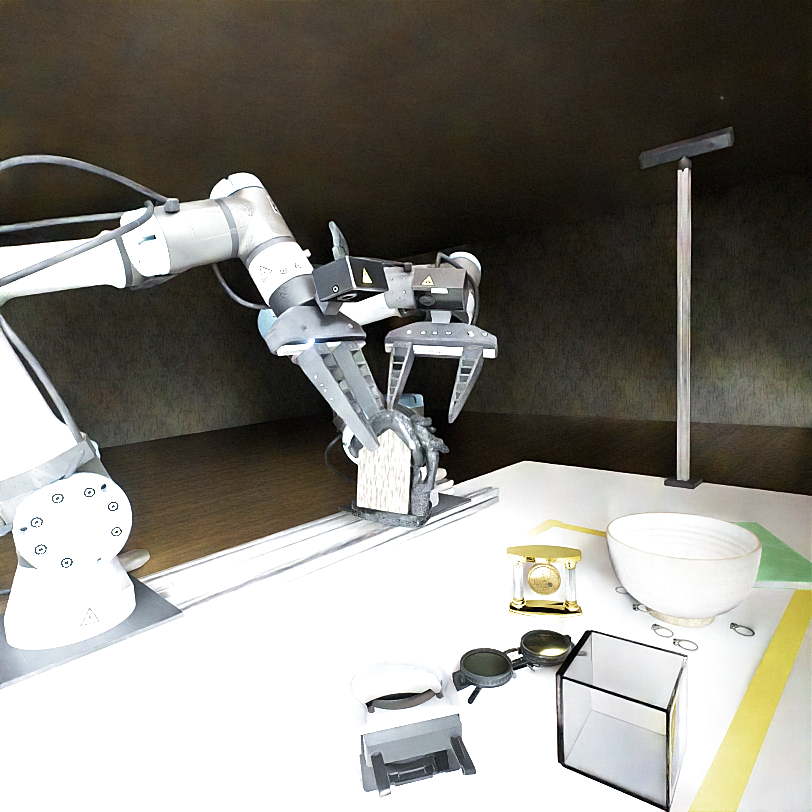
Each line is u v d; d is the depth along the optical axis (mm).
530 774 406
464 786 398
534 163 4563
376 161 4303
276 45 2616
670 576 558
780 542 793
